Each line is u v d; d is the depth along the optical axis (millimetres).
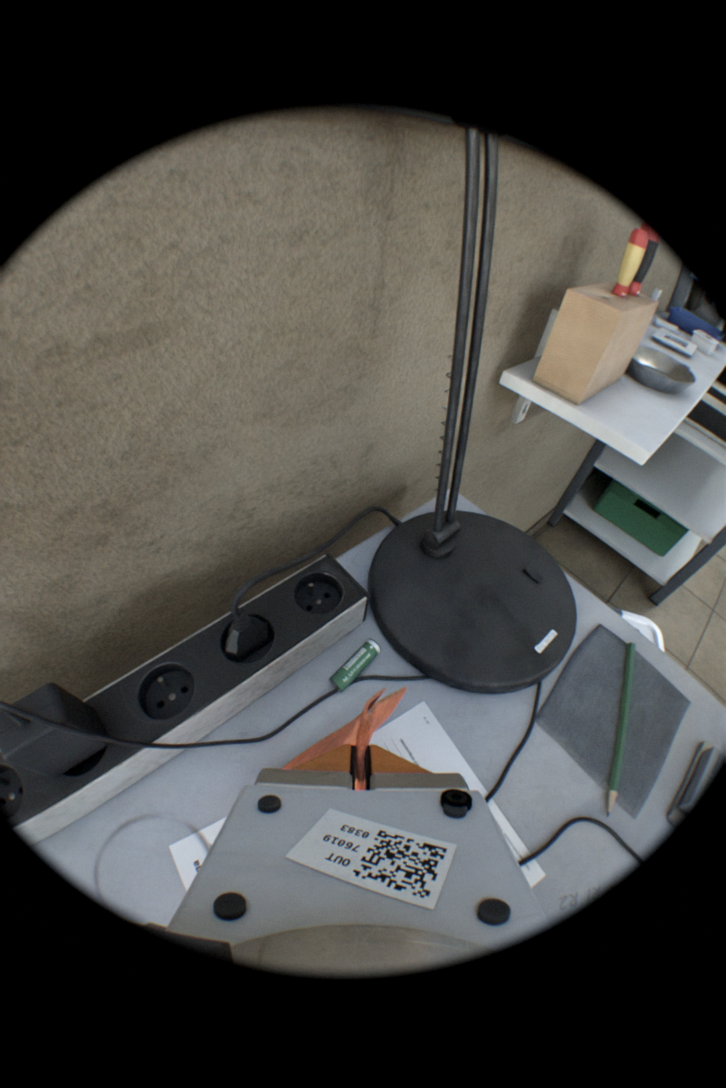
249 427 290
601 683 311
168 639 392
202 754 267
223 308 219
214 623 284
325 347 287
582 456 1186
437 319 345
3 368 162
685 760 267
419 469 513
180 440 258
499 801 254
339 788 110
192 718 241
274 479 344
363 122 185
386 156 210
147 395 223
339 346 295
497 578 350
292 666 296
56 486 219
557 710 296
